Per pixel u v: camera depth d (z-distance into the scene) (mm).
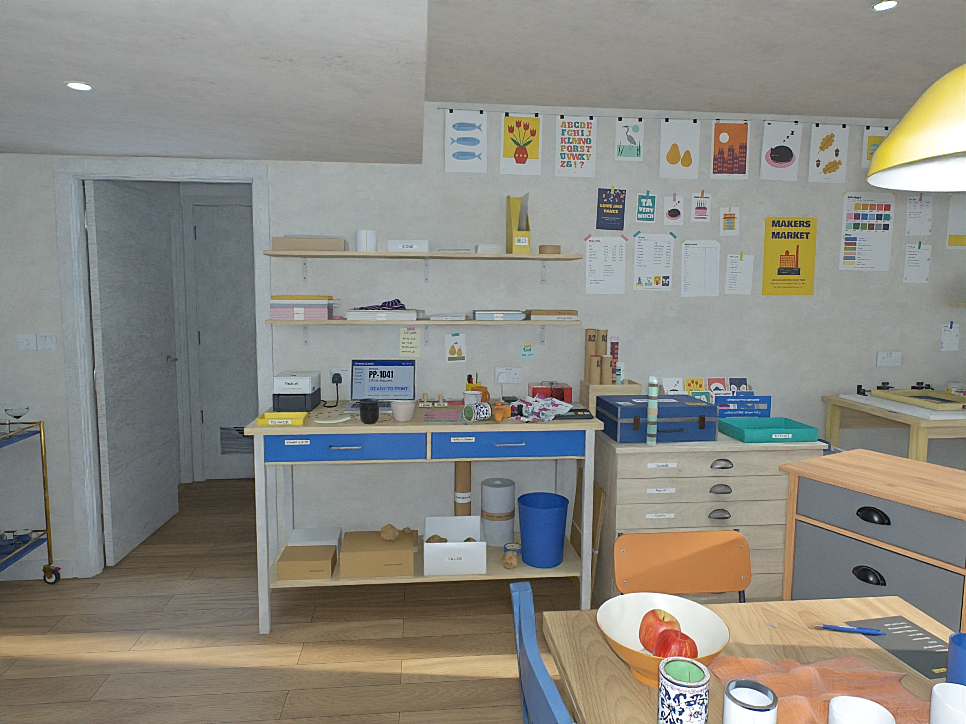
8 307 3061
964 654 1087
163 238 3936
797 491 2003
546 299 3322
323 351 3233
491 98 3103
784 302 3457
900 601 1468
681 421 2797
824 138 3369
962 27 2243
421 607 2937
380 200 3186
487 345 3316
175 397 4687
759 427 3075
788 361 3494
